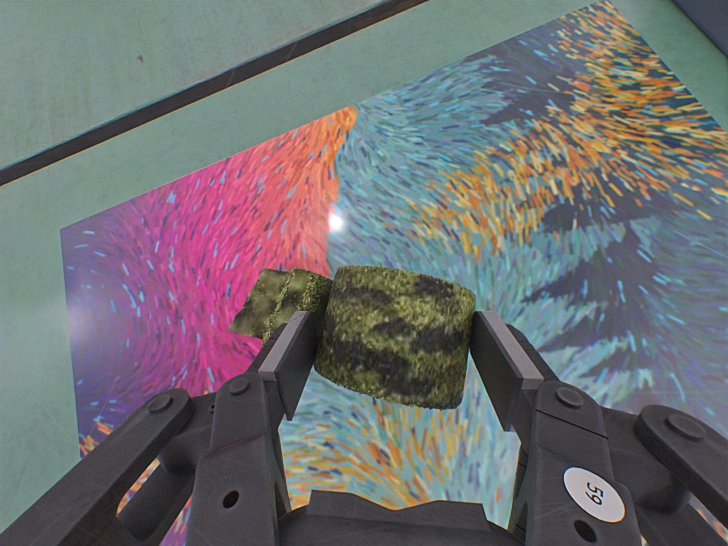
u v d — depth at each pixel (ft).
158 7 0.790
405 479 0.450
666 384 0.434
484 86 0.593
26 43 0.830
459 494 0.436
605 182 0.515
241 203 0.605
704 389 0.426
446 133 0.580
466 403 0.463
